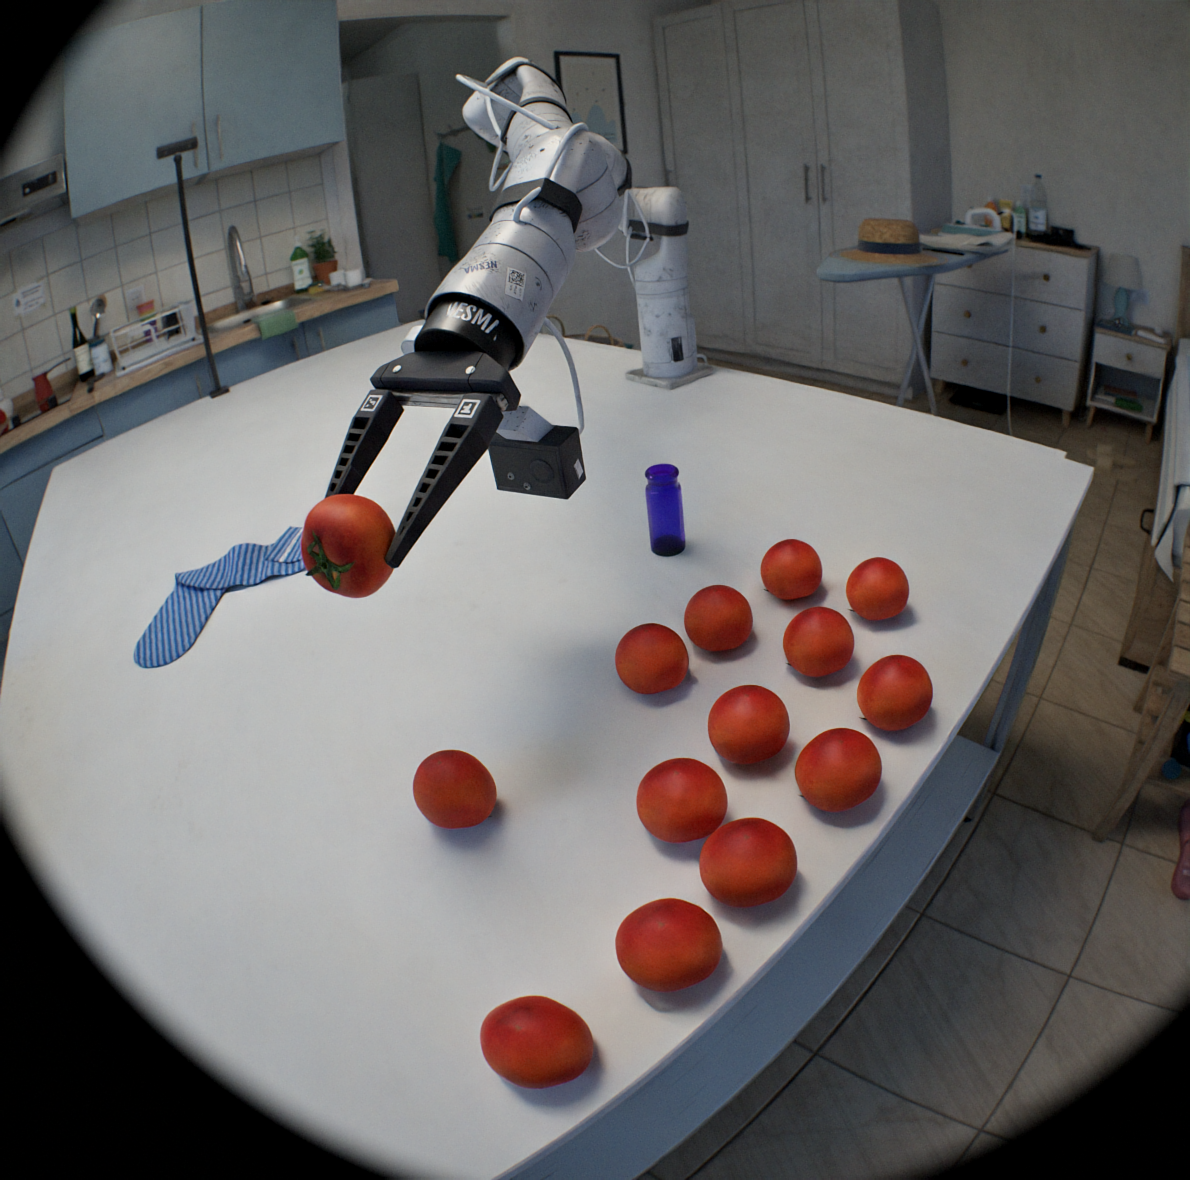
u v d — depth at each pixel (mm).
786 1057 732
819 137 2836
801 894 336
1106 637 1499
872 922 756
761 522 729
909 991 803
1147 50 1911
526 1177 427
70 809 346
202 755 436
